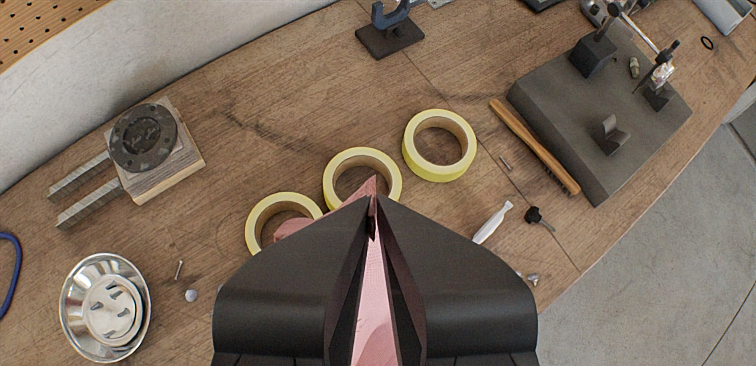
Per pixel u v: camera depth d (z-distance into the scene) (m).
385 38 0.723
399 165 0.652
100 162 0.598
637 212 0.647
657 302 1.488
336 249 0.095
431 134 0.675
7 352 0.486
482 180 0.651
